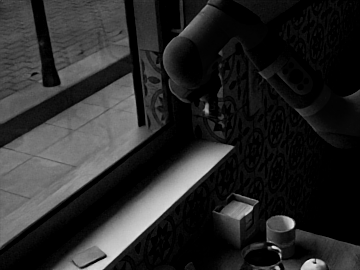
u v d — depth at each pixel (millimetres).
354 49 3023
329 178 3075
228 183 2051
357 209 3223
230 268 1702
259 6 1997
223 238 1789
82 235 1578
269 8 2068
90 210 1636
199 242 1816
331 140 1428
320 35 2557
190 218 1863
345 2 2760
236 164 2077
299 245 1774
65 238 1557
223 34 1263
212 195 1963
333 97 1390
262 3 2013
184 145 1982
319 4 2476
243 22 1264
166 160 1901
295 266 1693
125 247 1522
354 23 2940
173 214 1767
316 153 2814
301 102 1366
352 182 3459
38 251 1491
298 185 2680
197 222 1908
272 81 1351
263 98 2168
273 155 2356
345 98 1414
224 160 1908
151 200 1704
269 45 1295
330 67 2752
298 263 1703
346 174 3344
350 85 3083
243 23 1266
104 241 1549
